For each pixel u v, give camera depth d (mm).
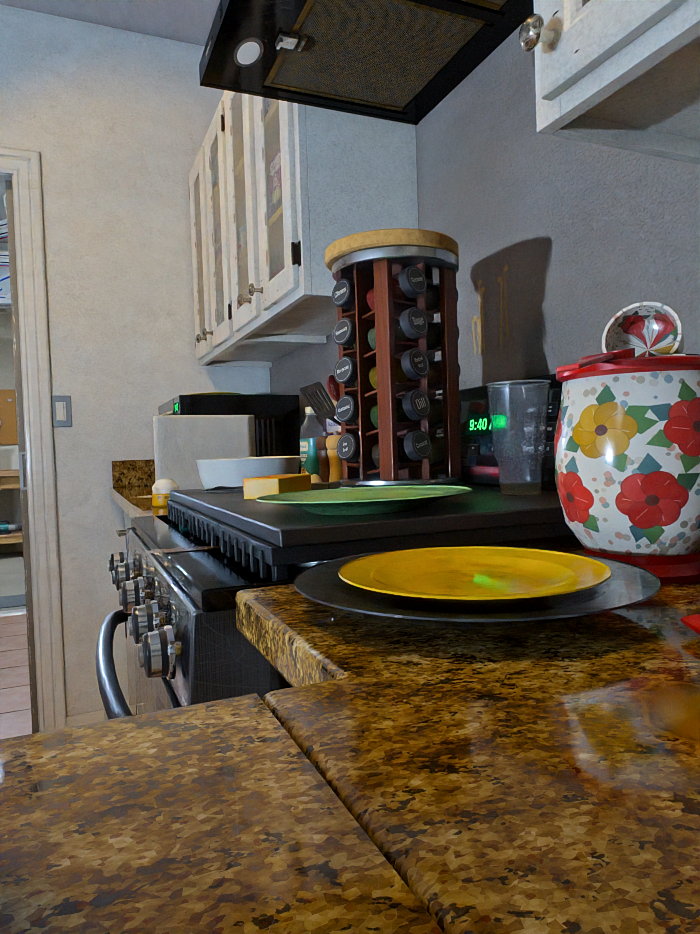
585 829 210
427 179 1478
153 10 2389
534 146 1143
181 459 1711
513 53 1184
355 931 169
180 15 2423
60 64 2372
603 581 443
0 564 6418
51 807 233
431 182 1463
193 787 244
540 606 461
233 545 782
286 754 268
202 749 275
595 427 563
